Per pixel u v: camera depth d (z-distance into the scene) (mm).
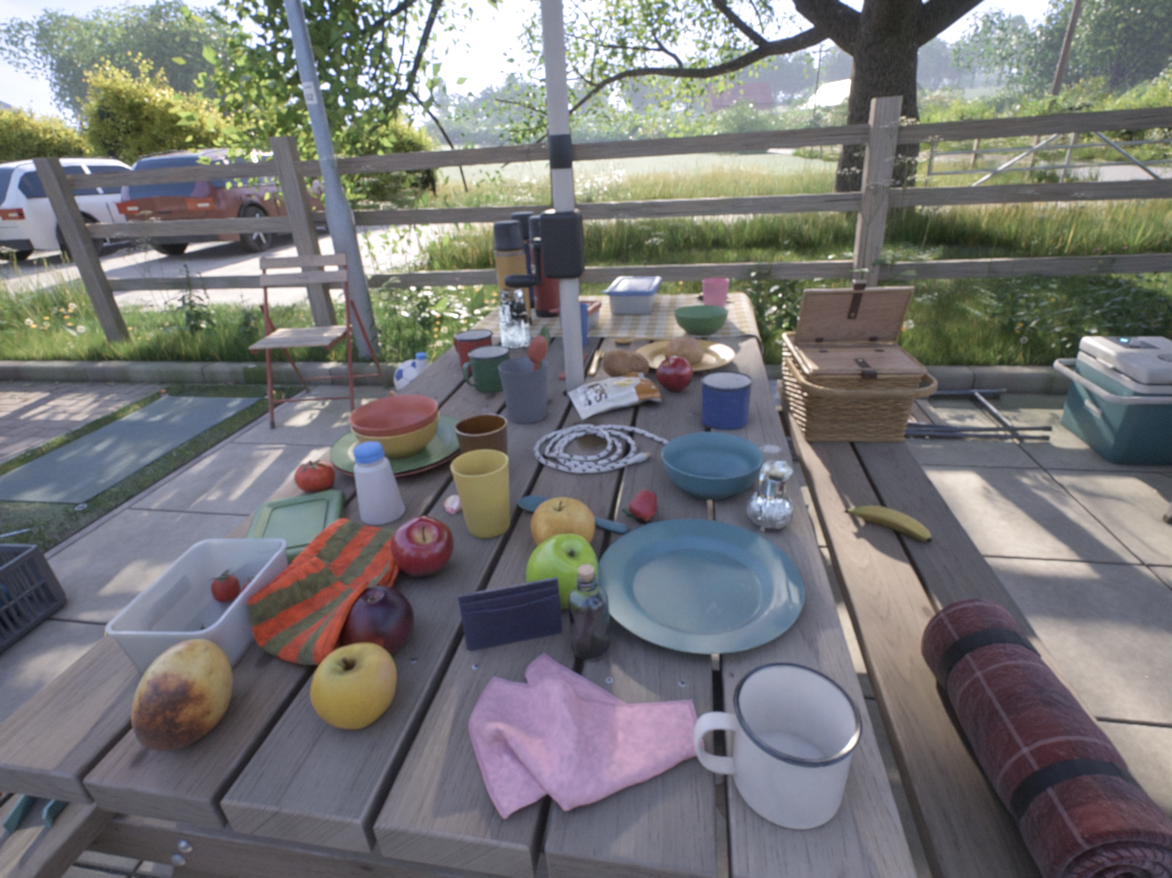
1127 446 2274
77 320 4930
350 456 991
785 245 6308
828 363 1588
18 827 781
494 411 1184
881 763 483
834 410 1591
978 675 778
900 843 427
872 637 997
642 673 577
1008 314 3920
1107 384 2341
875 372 1505
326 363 3693
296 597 664
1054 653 1509
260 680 594
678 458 910
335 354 3813
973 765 788
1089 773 635
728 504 837
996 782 714
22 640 1752
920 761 797
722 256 6234
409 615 610
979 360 3146
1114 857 581
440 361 1492
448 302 5005
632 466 951
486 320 1809
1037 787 655
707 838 437
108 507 2420
